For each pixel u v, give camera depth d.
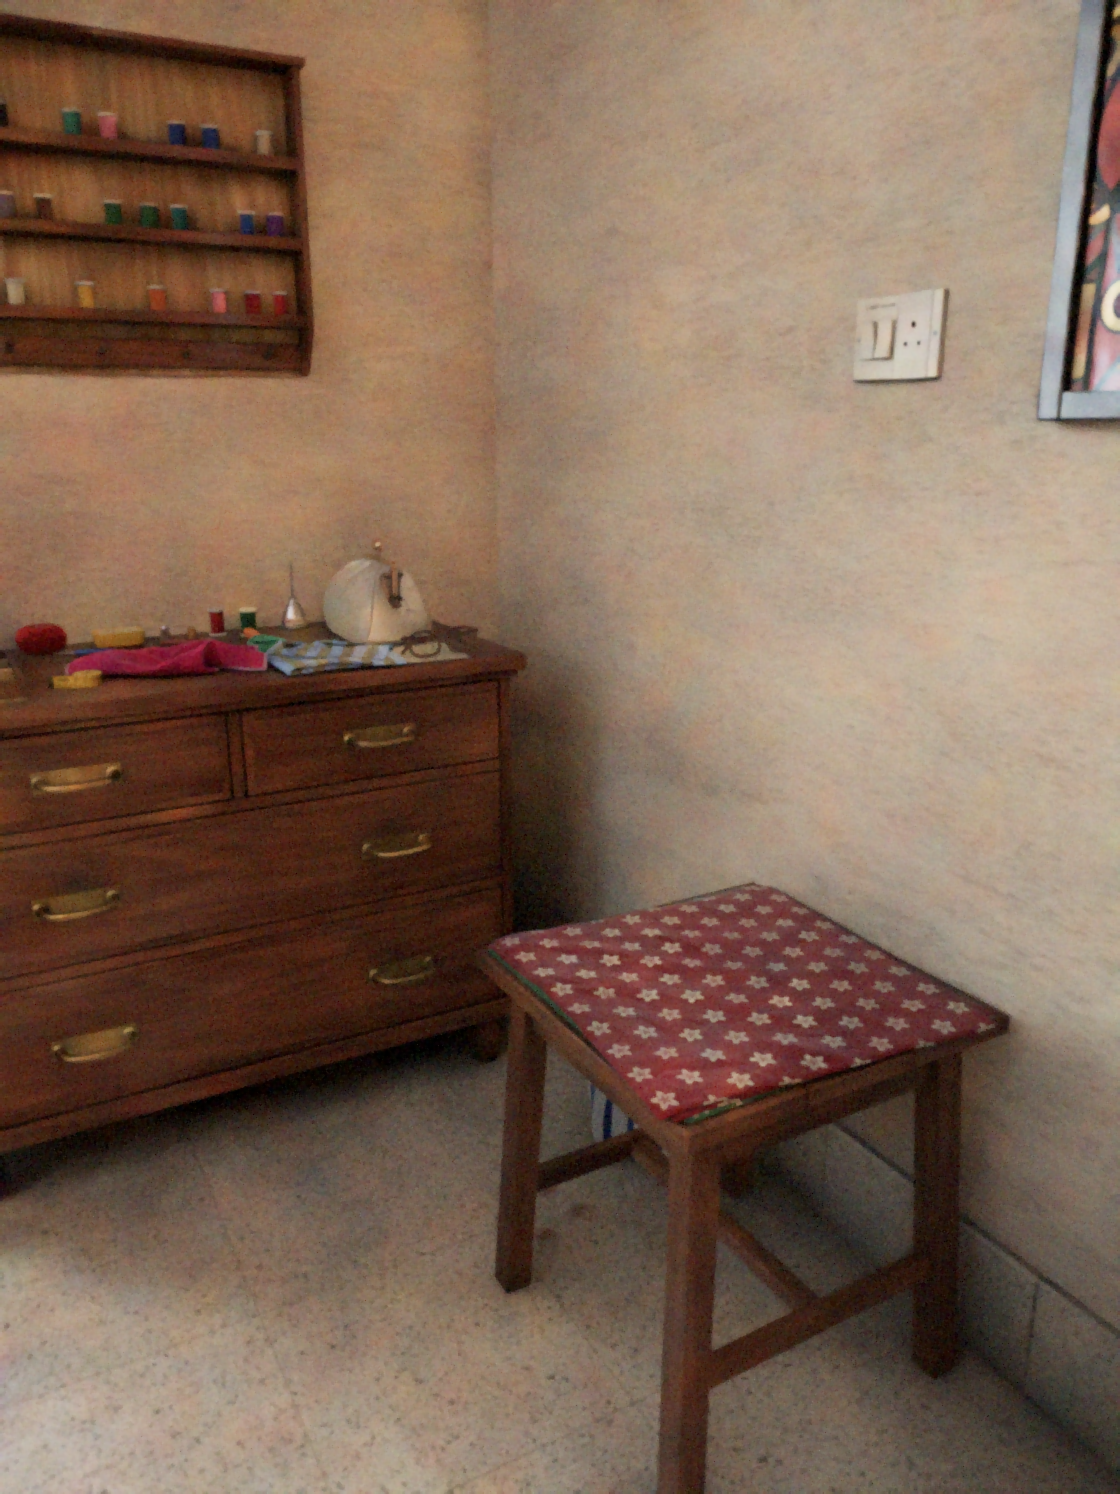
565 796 2.089
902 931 1.370
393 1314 1.403
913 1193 1.398
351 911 1.737
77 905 1.529
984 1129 1.297
